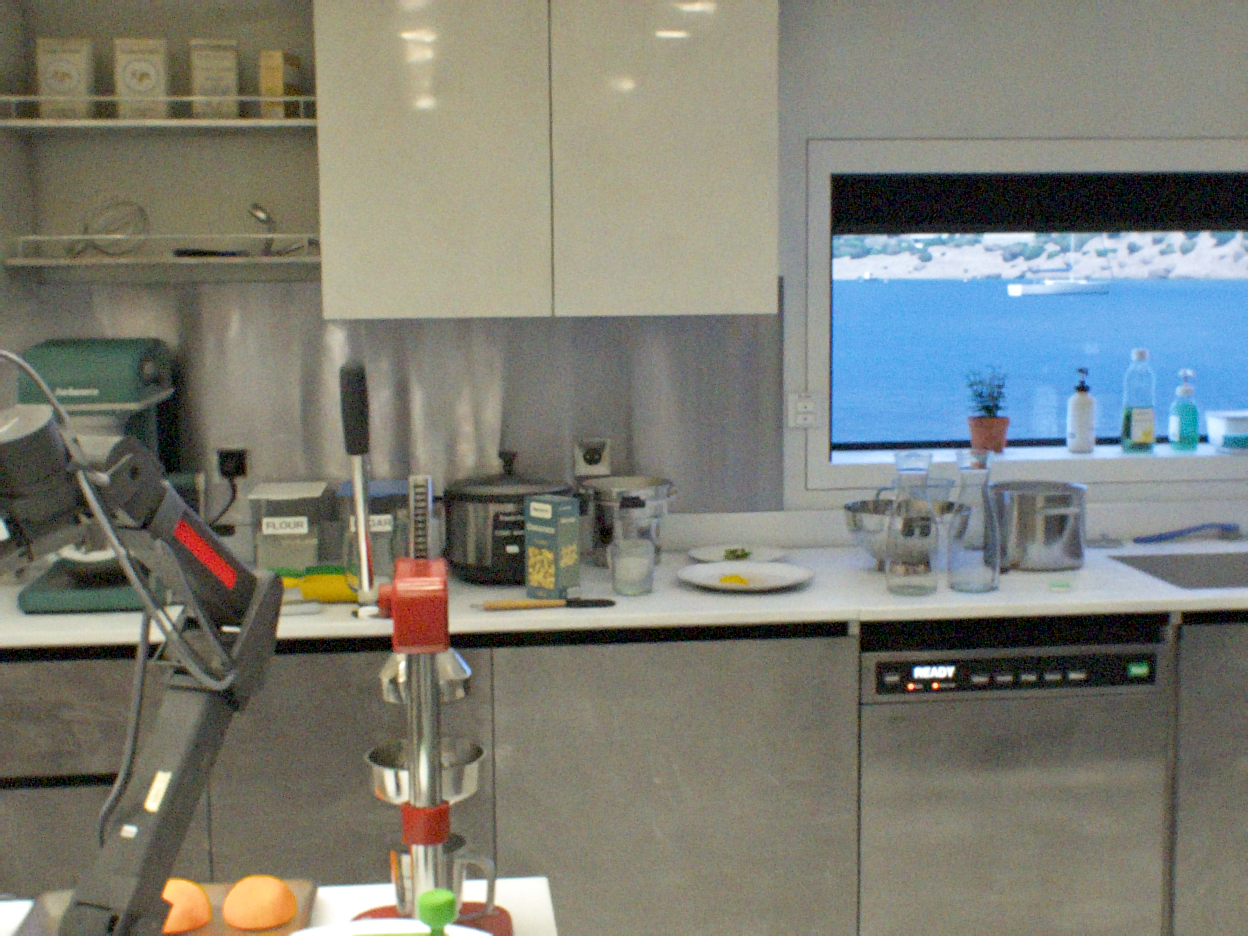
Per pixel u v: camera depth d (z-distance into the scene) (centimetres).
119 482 141.0
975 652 311.4
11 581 335.7
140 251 350.9
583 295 327.3
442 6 318.3
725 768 307.0
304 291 354.8
